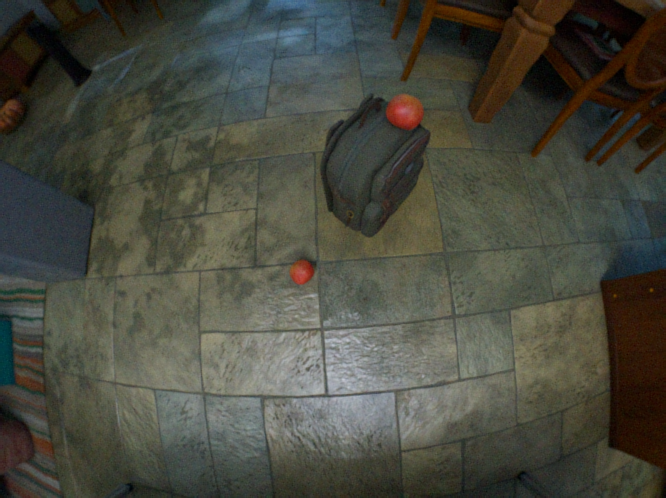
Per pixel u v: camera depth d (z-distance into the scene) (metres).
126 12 1.493
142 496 0.667
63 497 0.596
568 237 0.953
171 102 1.107
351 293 0.891
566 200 0.996
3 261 0.487
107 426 0.733
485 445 0.764
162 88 1.142
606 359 0.828
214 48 1.214
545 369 0.827
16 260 0.525
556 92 1.175
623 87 0.624
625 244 0.954
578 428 0.762
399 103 0.487
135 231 0.935
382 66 1.154
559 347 0.846
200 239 0.929
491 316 0.876
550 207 0.984
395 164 0.583
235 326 0.857
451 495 0.719
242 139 1.036
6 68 0.983
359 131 0.565
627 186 1.038
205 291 0.883
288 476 0.736
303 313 0.873
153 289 0.880
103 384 0.777
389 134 0.567
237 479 0.723
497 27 0.763
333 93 1.100
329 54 1.175
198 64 1.179
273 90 1.107
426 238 0.939
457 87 1.131
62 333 0.815
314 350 0.845
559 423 0.773
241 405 0.793
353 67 1.148
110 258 0.905
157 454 0.725
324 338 0.856
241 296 0.882
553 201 0.992
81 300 0.856
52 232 0.696
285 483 0.728
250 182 0.985
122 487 0.637
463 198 0.981
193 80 1.144
